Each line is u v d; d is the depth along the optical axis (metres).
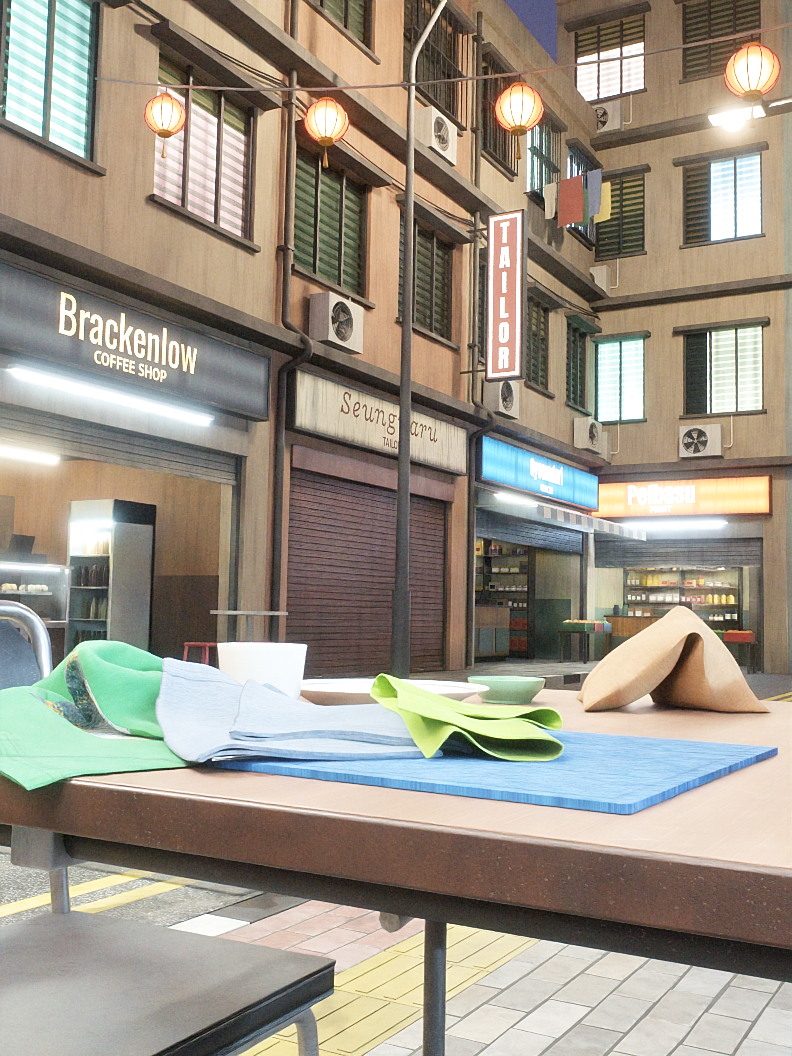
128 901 3.130
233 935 2.825
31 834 0.594
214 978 1.073
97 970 1.091
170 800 0.481
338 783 0.514
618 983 2.515
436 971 1.193
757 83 6.442
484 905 0.471
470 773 0.524
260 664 0.782
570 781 0.504
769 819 0.441
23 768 0.530
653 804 0.468
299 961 1.131
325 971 1.115
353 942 2.795
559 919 0.454
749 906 0.358
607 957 2.706
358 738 0.589
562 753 0.610
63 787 0.513
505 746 0.619
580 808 0.454
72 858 0.601
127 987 1.043
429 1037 1.188
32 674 1.324
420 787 0.494
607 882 0.382
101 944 1.176
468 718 0.617
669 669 0.949
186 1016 0.971
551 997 2.410
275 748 0.546
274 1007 1.038
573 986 2.484
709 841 0.394
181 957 1.137
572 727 0.805
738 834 0.408
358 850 0.432
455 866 0.411
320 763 0.549
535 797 0.465
